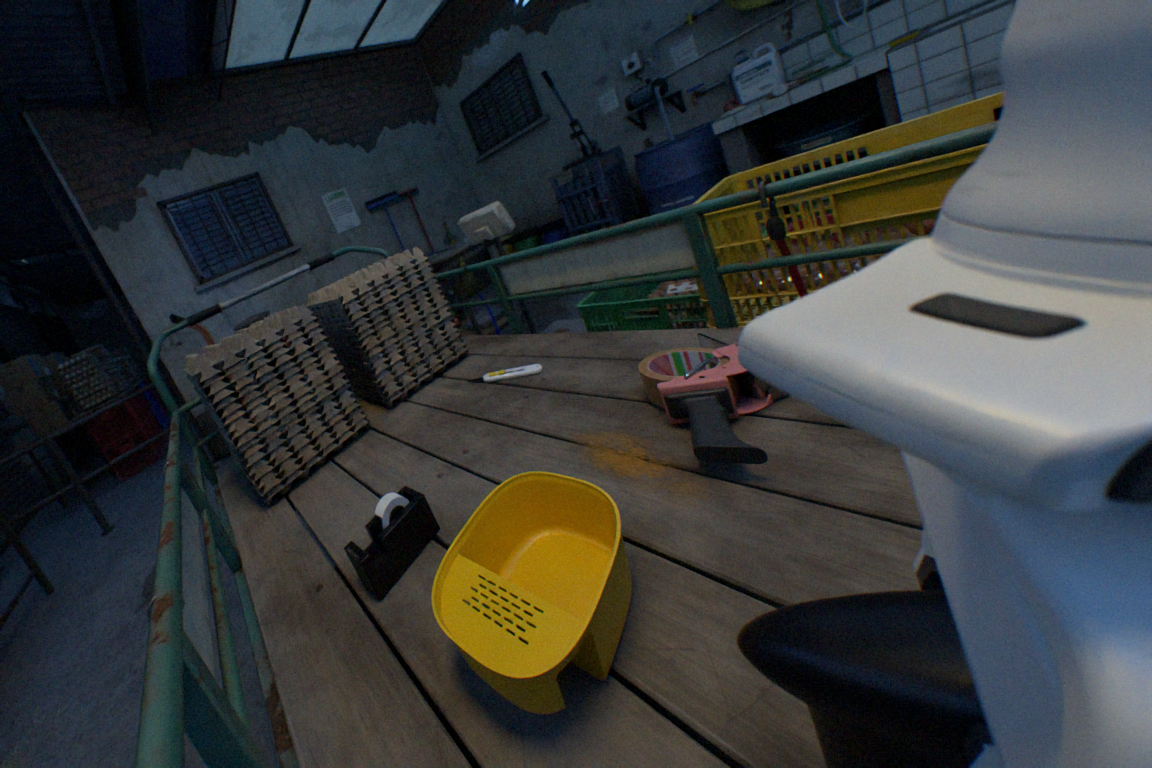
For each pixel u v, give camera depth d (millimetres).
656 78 2548
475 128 3928
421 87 4060
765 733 229
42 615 1892
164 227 2796
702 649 276
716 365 475
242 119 3126
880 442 353
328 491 705
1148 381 67
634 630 304
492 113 3713
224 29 2674
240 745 235
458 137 4168
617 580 300
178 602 262
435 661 350
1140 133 75
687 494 389
